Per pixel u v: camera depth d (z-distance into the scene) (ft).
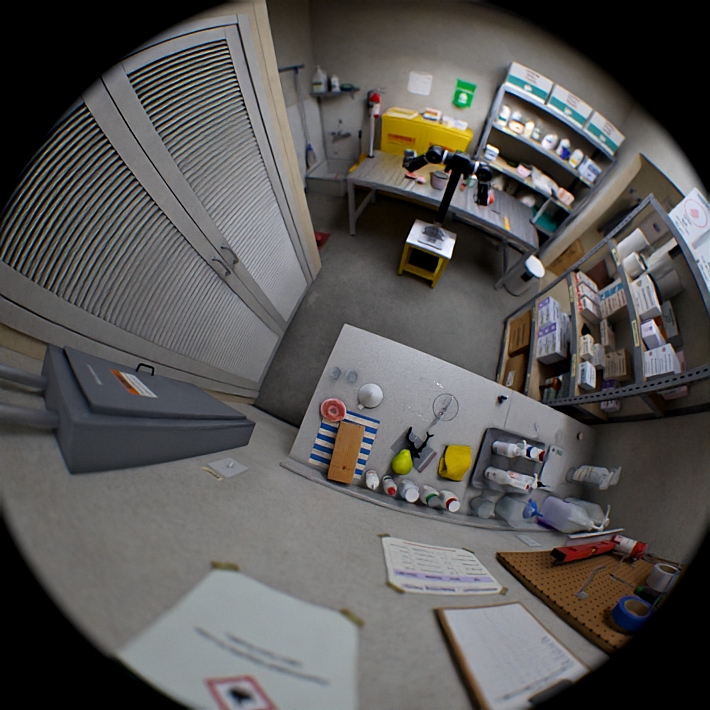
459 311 6.191
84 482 0.374
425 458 2.546
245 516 1.073
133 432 0.786
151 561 0.354
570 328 4.271
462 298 6.294
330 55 2.007
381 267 6.526
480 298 6.306
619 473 1.489
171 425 1.116
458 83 2.299
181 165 1.235
